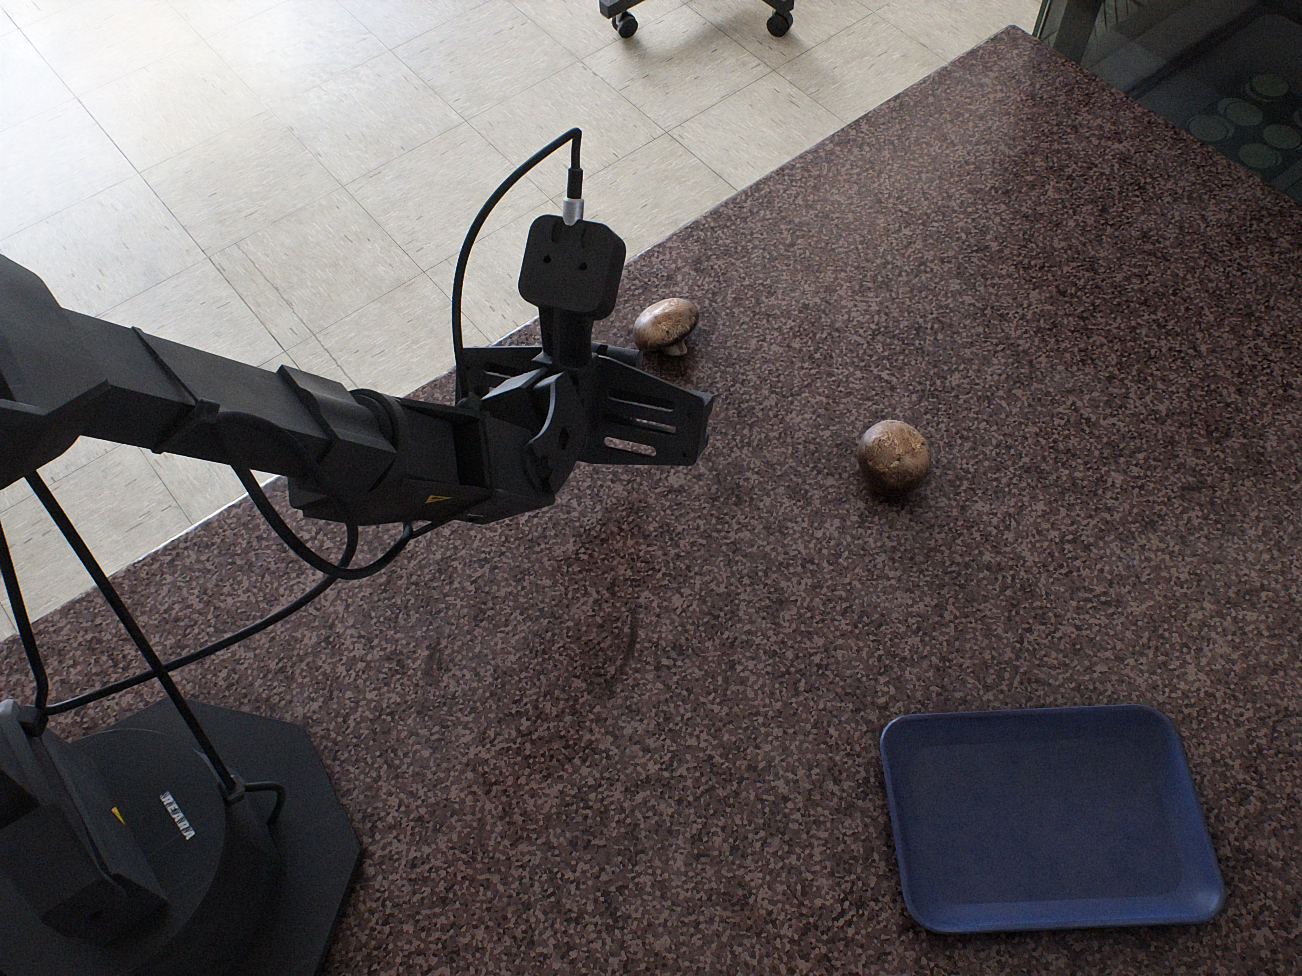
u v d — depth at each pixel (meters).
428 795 0.651
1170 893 0.610
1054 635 0.695
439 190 2.279
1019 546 0.728
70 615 0.716
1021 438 0.772
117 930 0.531
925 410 0.786
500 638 0.702
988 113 0.943
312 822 0.635
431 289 2.140
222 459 0.396
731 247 0.870
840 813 0.640
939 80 0.966
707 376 0.805
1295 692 0.673
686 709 0.675
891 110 0.948
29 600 1.811
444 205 2.256
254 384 0.418
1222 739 0.659
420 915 0.616
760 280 0.852
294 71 2.480
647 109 2.393
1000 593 0.711
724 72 2.450
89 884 0.474
